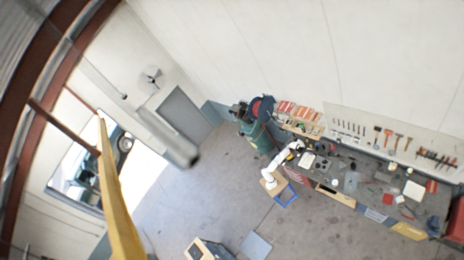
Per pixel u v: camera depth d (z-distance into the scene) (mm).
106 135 2959
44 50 1292
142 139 4768
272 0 1599
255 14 1896
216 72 3828
